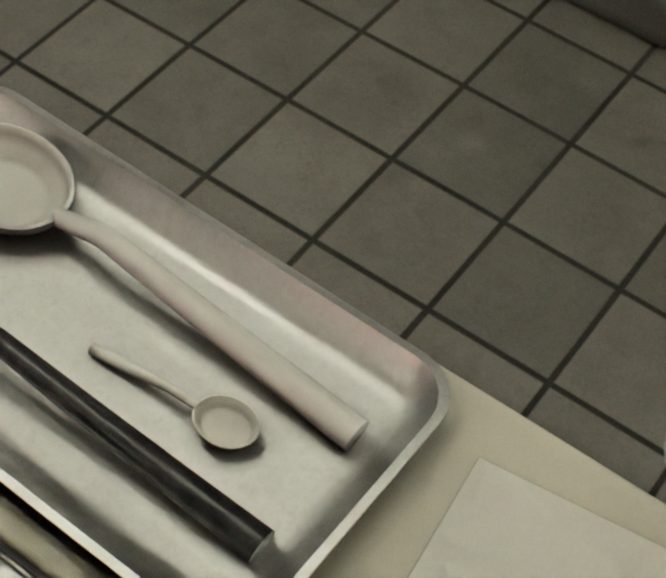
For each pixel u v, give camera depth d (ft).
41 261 2.026
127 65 5.581
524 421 1.915
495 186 5.278
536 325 4.907
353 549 1.791
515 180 5.301
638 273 5.062
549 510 1.832
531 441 1.897
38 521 1.794
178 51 5.638
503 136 5.432
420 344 4.839
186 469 1.771
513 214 5.201
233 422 1.875
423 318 4.904
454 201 5.226
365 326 1.929
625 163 5.379
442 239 5.116
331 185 5.247
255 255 1.993
